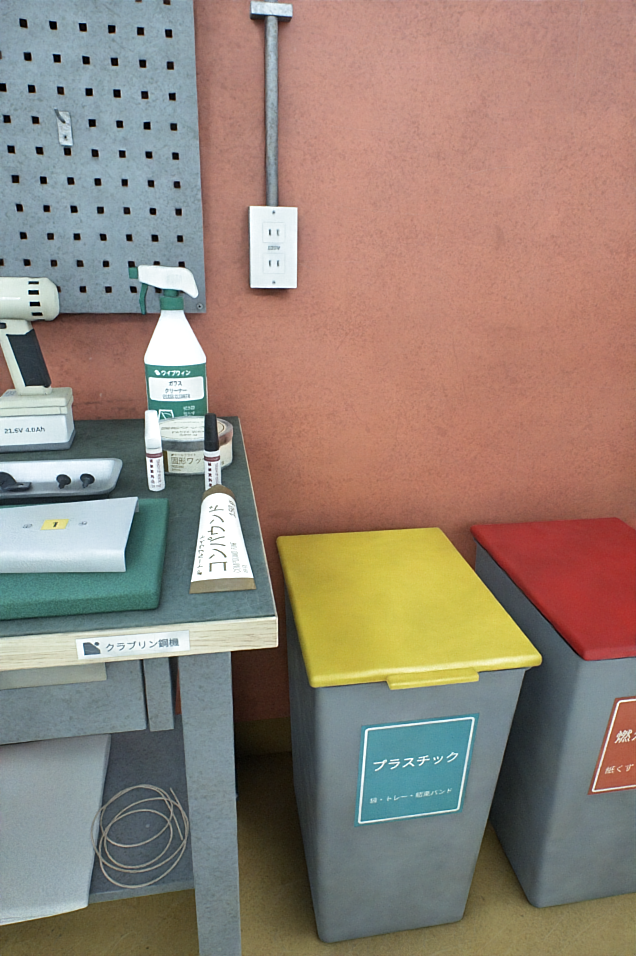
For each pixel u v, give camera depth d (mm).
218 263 1006
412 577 1012
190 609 528
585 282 1120
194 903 1087
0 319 839
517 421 1200
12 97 852
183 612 523
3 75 841
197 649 522
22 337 852
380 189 1005
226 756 635
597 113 1017
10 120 889
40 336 1002
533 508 1279
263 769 1361
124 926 1048
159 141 900
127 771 1115
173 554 617
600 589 989
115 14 837
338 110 954
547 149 1025
